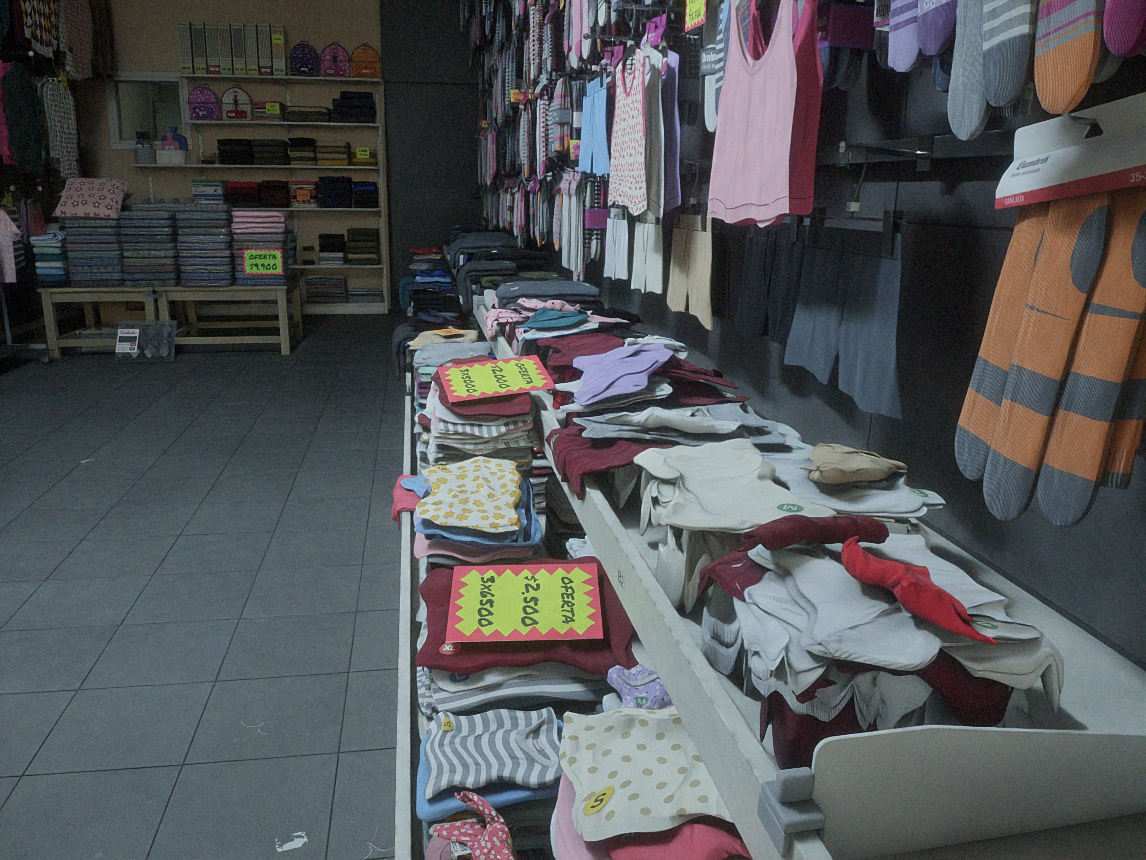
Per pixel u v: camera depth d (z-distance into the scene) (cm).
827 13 122.2
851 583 73.5
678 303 191.2
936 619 64.3
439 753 97.8
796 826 55.1
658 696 100.6
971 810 60.4
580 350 189.9
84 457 344.4
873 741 56.8
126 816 146.4
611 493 134.7
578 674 111.6
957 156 107.7
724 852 74.5
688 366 167.9
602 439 132.9
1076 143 70.1
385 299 762.5
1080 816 62.9
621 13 241.3
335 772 160.2
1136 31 67.3
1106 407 67.3
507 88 418.8
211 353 569.9
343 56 709.3
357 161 727.2
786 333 144.8
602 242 275.5
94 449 355.4
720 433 127.0
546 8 373.8
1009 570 105.4
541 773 95.5
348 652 202.8
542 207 328.0
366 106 717.3
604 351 186.5
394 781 158.2
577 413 158.2
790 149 112.2
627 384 153.6
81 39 572.0
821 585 73.6
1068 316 70.3
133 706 178.5
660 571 101.1
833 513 91.6
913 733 57.3
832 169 147.3
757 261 157.3
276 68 698.3
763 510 94.2
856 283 114.2
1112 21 69.6
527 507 143.4
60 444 361.3
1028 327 74.8
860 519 79.4
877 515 97.2
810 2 105.5
